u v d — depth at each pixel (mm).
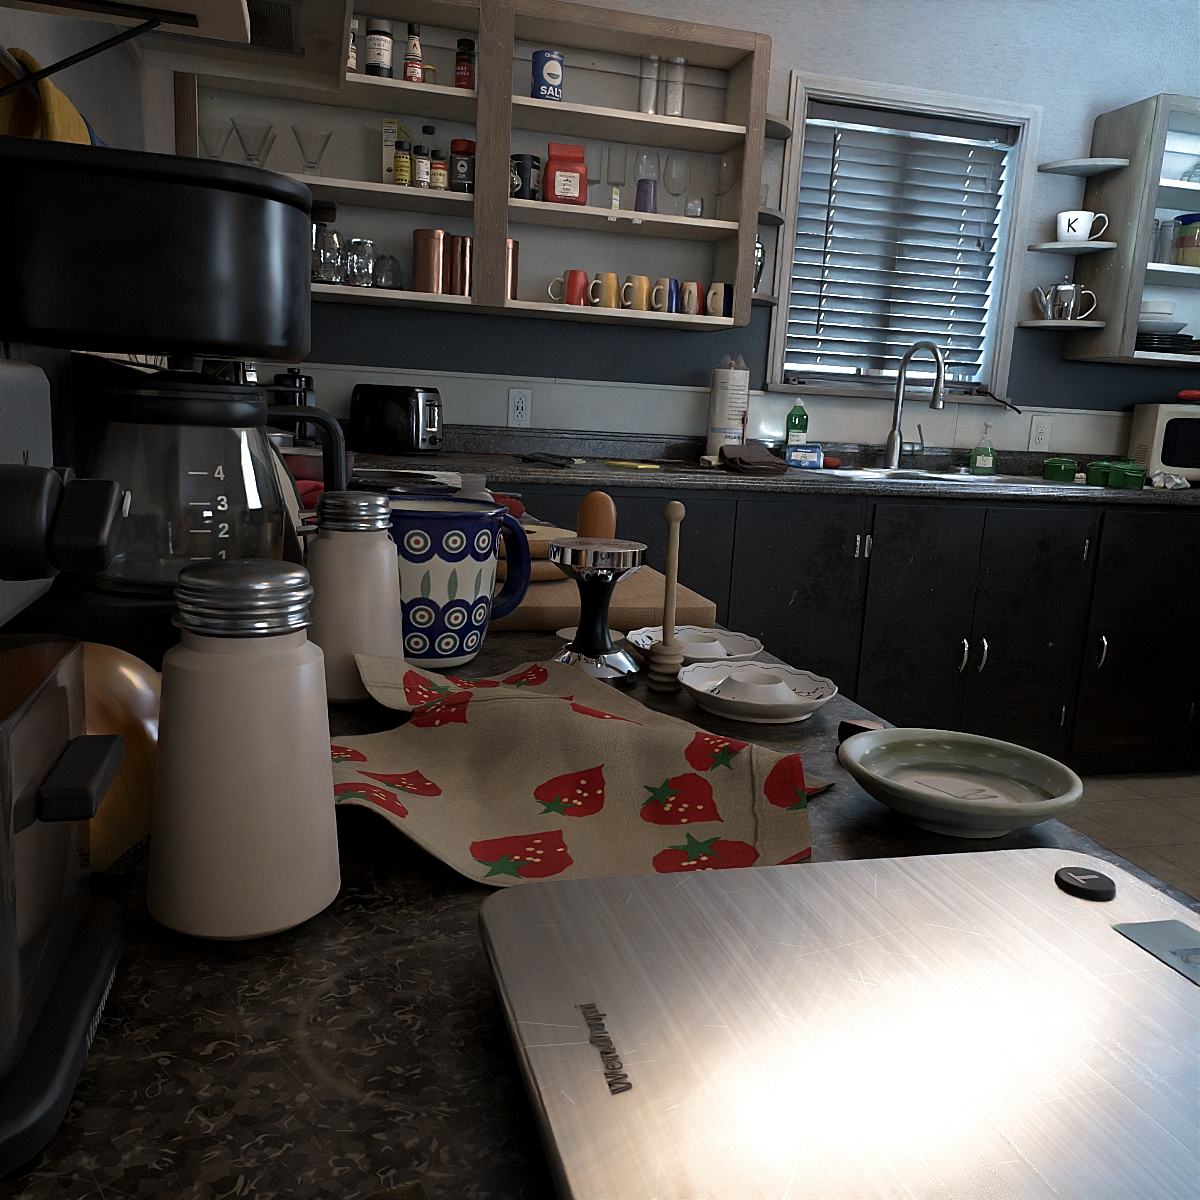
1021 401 3626
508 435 3163
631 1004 257
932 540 2938
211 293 547
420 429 2806
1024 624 3072
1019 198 3466
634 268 3180
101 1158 223
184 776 297
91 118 1593
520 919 296
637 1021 250
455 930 324
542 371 3172
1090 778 3311
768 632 2858
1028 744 3157
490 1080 254
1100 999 272
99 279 531
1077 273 3562
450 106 2817
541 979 266
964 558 2976
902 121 3344
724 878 329
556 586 830
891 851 401
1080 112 3477
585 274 2934
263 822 300
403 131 2845
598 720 456
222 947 307
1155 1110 229
